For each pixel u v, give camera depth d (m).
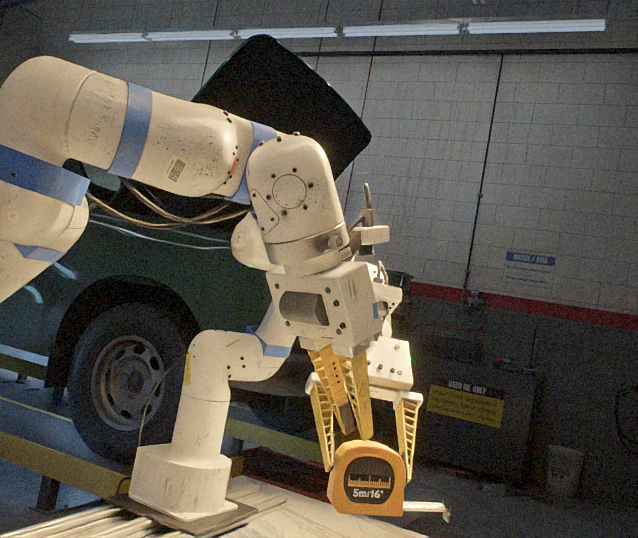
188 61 7.984
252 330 1.138
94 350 3.099
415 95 6.653
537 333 5.820
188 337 2.941
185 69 7.985
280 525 1.092
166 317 2.957
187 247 2.925
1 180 0.515
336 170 4.605
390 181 6.630
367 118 6.844
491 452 5.170
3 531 2.658
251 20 7.671
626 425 5.420
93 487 2.801
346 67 7.040
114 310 3.077
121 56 8.471
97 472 2.804
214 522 0.974
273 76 3.451
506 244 6.050
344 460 0.635
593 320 5.643
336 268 0.573
